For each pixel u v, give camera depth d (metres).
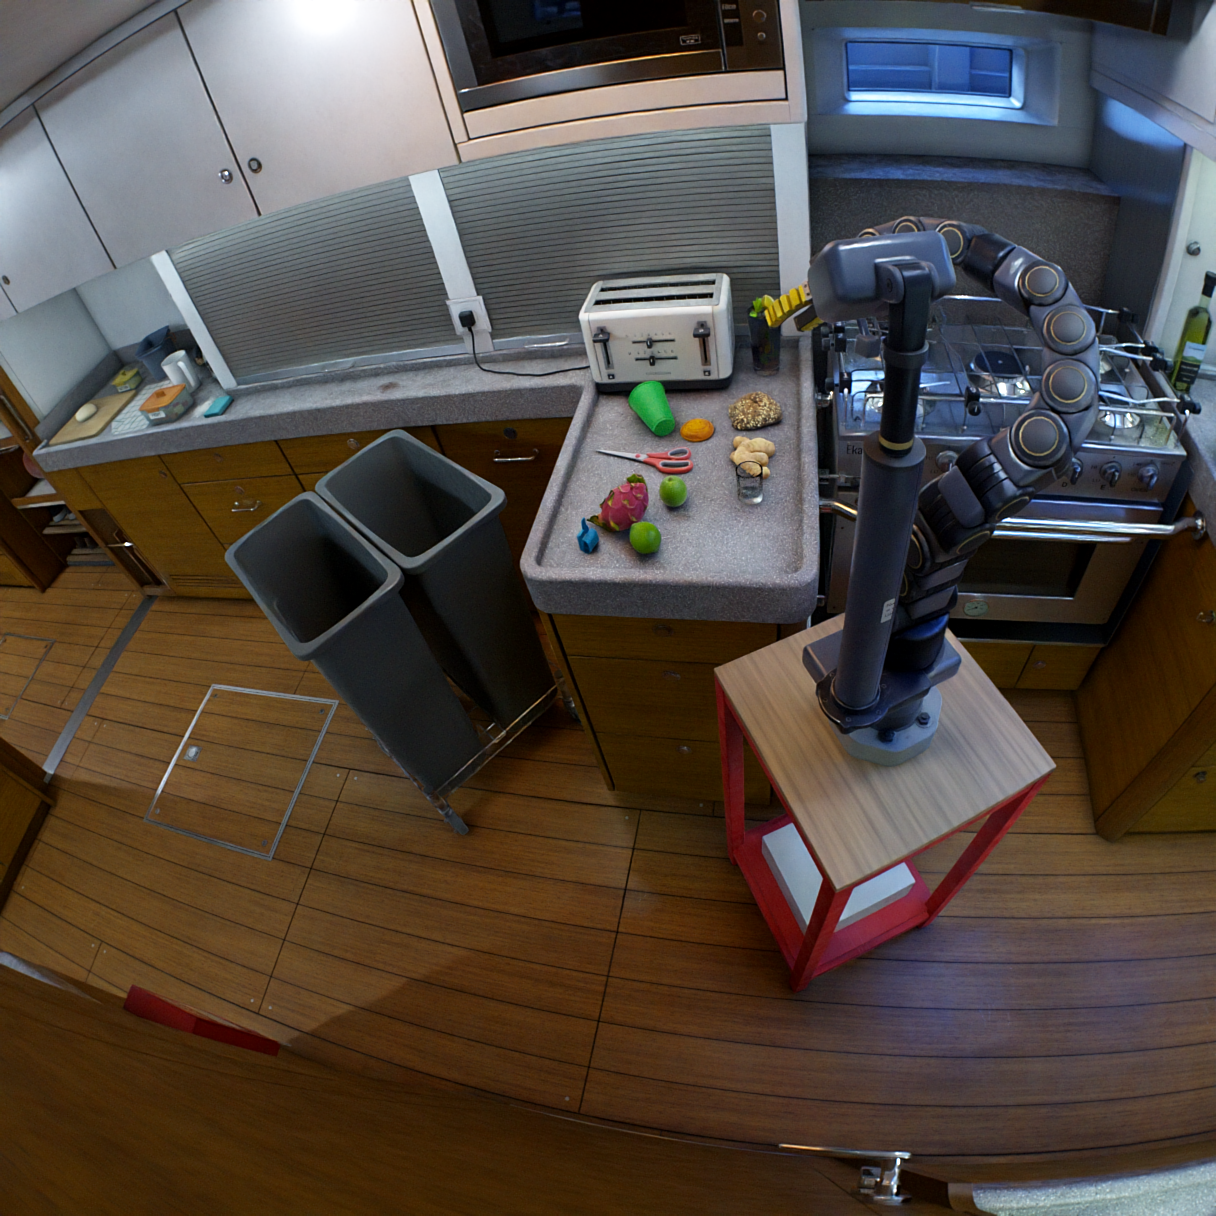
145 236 1.414
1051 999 1.323
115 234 1.414
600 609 1.233
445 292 1.663
